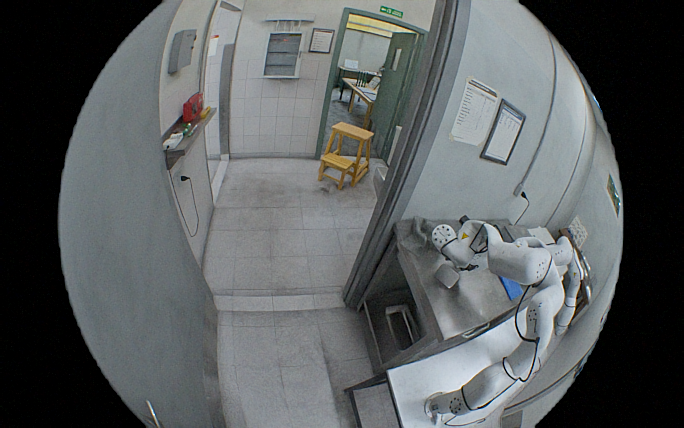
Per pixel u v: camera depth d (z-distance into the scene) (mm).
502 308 813
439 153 877
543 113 747
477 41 505
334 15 1736
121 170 369
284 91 2362
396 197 1001
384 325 1412
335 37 1970
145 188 540
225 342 1275
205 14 675
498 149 901
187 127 956
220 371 1105
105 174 282
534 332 272
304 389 1169
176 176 1086
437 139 827
